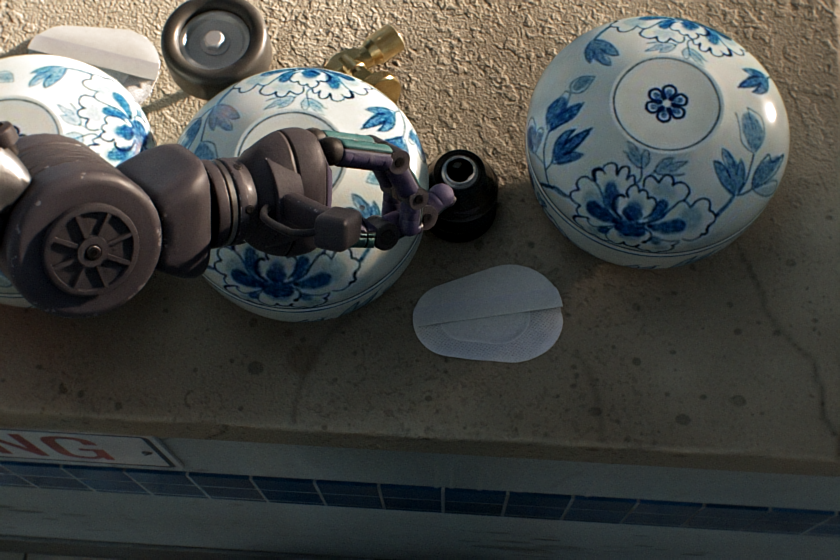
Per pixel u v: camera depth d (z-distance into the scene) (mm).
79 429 693
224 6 697
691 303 674
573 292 678
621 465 807
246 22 693
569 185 609
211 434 682
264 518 1128
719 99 605
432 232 689
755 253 683
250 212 508
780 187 696
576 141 608
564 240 688
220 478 932
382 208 579
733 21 734
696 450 649
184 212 484
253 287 598
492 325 670
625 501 915
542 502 938
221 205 501
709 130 599
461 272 683
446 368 665
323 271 594
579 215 611
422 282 682
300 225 503
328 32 739
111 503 1104
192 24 697
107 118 621
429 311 672
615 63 616
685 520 972
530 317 673
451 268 684
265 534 1228
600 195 603
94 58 733
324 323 675
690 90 607
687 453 651
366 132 609
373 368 666
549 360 665
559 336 669
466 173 664
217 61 692
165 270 491
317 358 668
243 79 639
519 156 707
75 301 467
